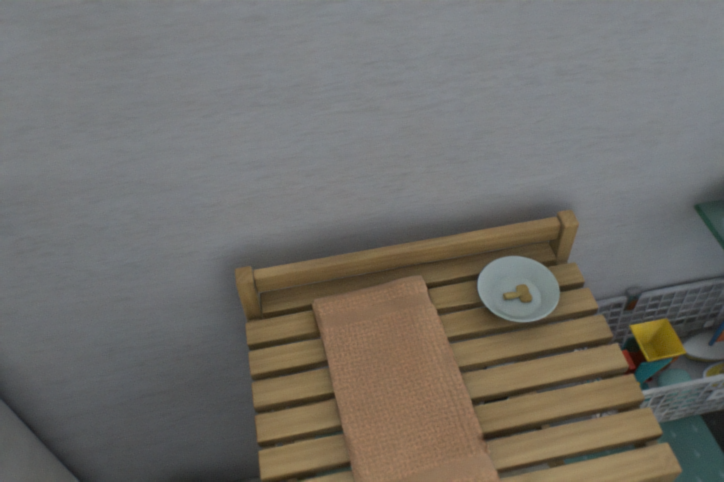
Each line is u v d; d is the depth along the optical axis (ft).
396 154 2.646
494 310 2.765
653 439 2.510
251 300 2.838
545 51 2.412
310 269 2.805
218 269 2.951
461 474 2.372
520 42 2.361
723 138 2.964
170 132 2.354
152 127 2.323
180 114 2.306
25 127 2.224
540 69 2.469
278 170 2.587
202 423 3.955
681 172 3.085
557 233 2.957
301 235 2.892
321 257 3.030
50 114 2.206
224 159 2.493
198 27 2.079
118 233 2.669
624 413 2.540
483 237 2.882
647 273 3.688
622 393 2.592
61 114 2.214
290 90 2.321
